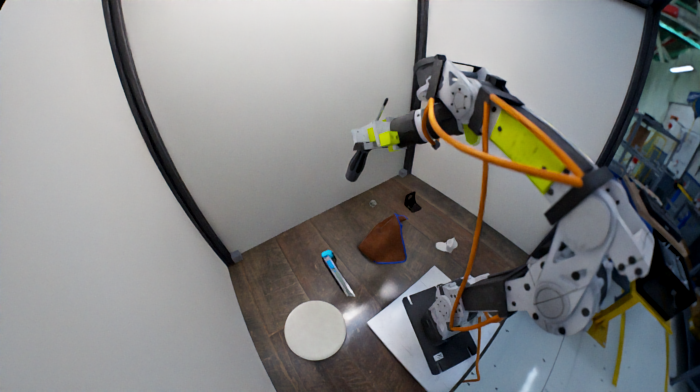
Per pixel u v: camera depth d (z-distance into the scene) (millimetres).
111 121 153
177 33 214
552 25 225
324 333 413
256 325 432
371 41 471
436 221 690
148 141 267
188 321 204
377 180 840
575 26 180
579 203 87
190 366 147
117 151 166
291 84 428
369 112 619
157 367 100
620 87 157
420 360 358
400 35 505
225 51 296
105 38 110
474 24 387
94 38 84
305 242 640
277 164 528
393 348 386
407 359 363
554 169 112
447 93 222
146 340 108
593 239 80
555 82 296
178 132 323
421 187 839
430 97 246
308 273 555
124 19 127
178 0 175
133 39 162
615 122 198
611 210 67
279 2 291
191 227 399
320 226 691
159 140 287
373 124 312
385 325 430
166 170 325
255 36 313
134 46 171
